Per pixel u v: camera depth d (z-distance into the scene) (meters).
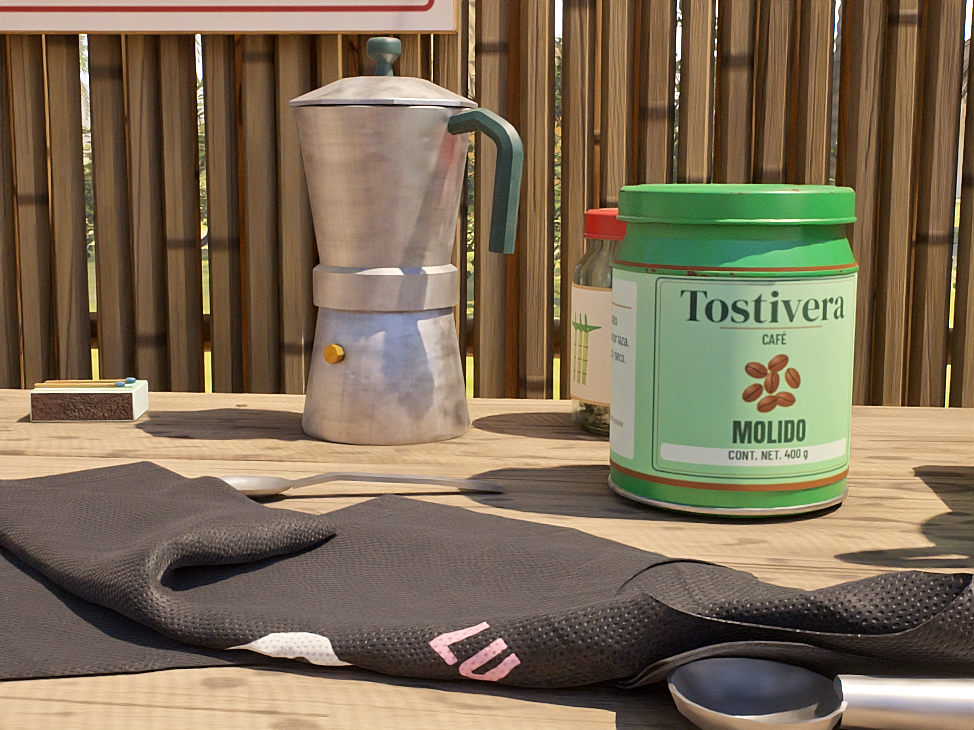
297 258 0.906
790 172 1.175
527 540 0.518
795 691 0.356
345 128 0.682
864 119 0.862
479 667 0.375
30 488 0.546
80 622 0.427
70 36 0.903
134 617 0.411
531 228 0.890
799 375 0.548
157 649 0.404
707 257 0.544
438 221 0.706
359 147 0.683
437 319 0.716
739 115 0.870
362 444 0.703
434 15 0.857
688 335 0.549
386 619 0.411
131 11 0.874
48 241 0.929
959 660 0.345
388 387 0.702
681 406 0.554
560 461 0.668
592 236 0.723
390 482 0.595
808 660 0.362
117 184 0.912
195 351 0.927
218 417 0.779
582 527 0.548
